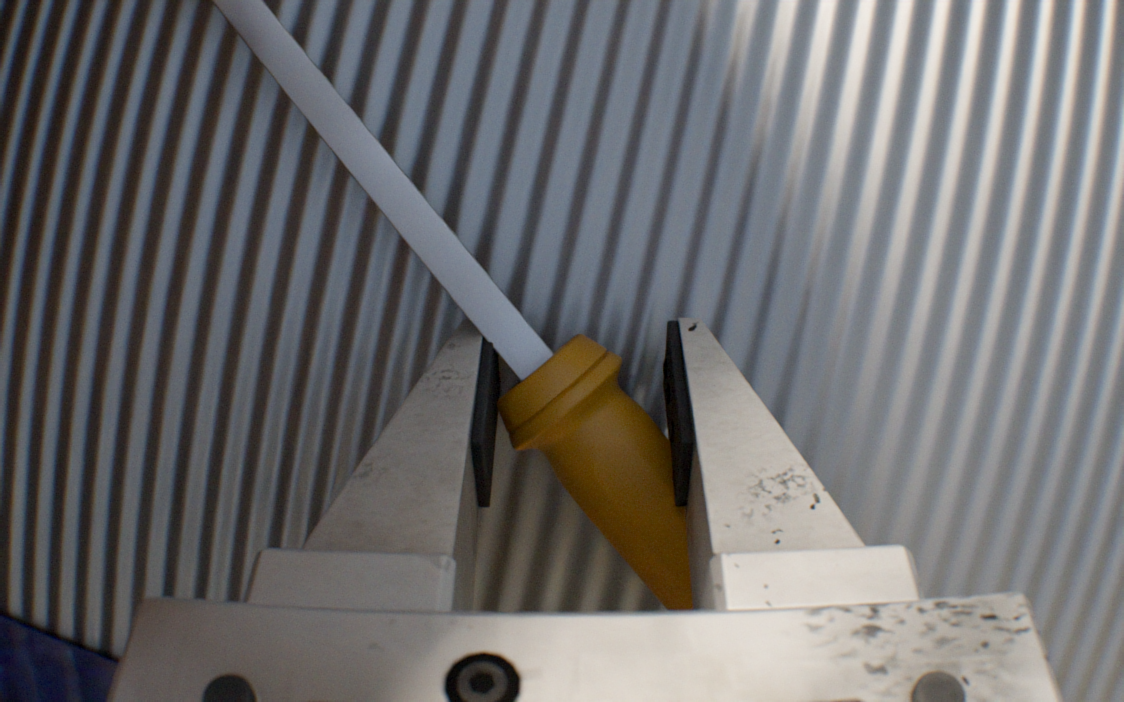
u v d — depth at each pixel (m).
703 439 0.146
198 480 0.194
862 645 0.098
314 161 0.185
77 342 0.192
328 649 0.098
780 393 0.186
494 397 0.171
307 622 0.101
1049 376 0.183
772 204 0.182
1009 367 0.184
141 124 0.186
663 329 0.186
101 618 0.199
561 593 0.193
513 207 0.185
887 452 0.187
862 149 0.180
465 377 0.159
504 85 0.182
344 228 0.186
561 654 0.098
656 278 0.185
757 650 0.098
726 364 0.161
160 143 0.186
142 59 0.184
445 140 0.184
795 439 0.187
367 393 0.190
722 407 0.152
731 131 0.181
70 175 0.188
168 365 0.191
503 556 0.192
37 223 0.189
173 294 0.189
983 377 0.184
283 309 0.189
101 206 0.188
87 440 0.194
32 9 0.184
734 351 0.186
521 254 0.186
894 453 0.187
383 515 0.133
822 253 0.183
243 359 0.190
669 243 0.184
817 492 0.136
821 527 0.130
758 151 0.181
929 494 0.187
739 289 0.184
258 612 0.102
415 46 0.182
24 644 0.198
